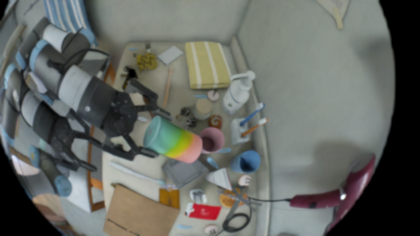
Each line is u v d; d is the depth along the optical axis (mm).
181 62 606
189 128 453
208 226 243
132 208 257
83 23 411
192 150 249
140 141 404
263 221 215
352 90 107
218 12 553
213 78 523
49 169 143
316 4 173
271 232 153
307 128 224
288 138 284
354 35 88
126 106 206
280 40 336
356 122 84
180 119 467
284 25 309
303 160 207
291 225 108
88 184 303
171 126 249
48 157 200
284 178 249
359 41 77
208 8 537
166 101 477
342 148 103
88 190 281
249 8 498
